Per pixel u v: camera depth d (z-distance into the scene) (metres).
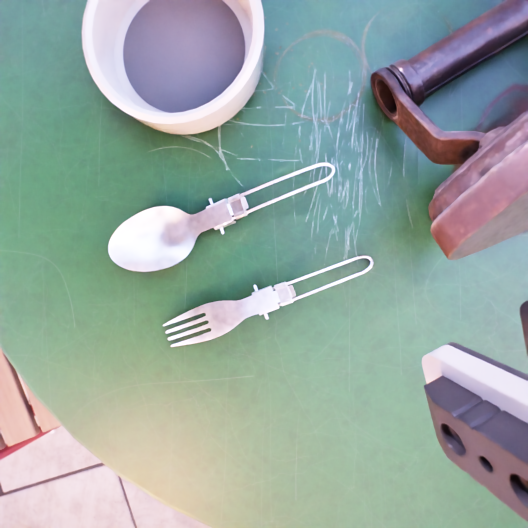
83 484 1.042
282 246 0.278
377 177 0.272
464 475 0.270
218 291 0.282
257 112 0.278
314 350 0.277
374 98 0.271
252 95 0.278
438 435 0.090
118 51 0.278
